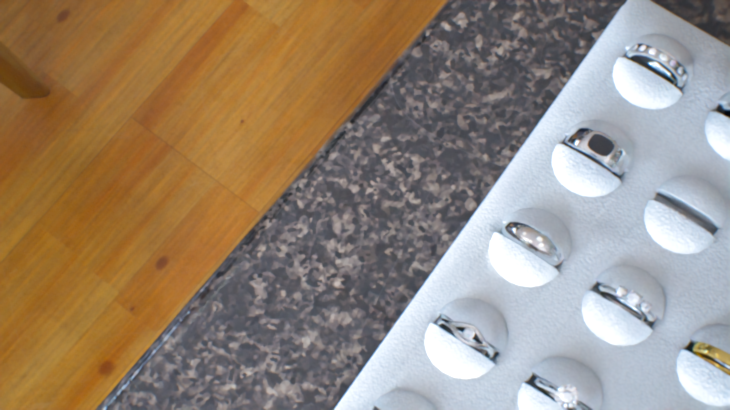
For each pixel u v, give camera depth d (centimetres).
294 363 41.2
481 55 43.1
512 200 39.2
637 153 39.4
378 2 141.0
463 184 42.2
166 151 138.6
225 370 41.3
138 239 136.7
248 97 139.5
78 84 140.8
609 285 38.1
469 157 42.4
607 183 38.8
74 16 142.6
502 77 42.9
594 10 43.3
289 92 139.3
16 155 139.5
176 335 41.7
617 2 43.3
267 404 41.0
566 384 36.2
